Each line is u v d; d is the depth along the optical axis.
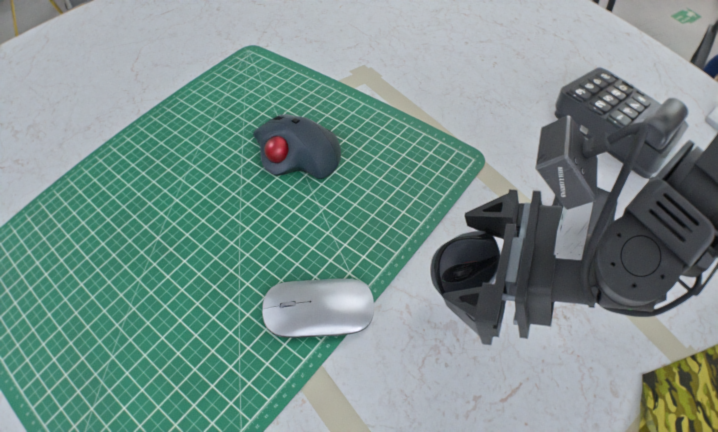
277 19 0.799
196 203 0.544
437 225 0.522
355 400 0.409
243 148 0.597
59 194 0.559
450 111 0.639
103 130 0.634
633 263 0.259
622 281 0.260
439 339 0.442
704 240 0.233
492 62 0.713
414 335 0.445
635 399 0.394
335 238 0.511
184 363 0.427
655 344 0.426
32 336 0.439
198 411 0.399
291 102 0.650
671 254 0.248
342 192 0.550
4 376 0.410
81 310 0.459
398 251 0.500
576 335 0.438
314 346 0.438
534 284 0.323
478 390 0.410
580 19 0.815
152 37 0.784
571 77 0.694
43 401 0.398
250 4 0.840
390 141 0.600
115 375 0.418
